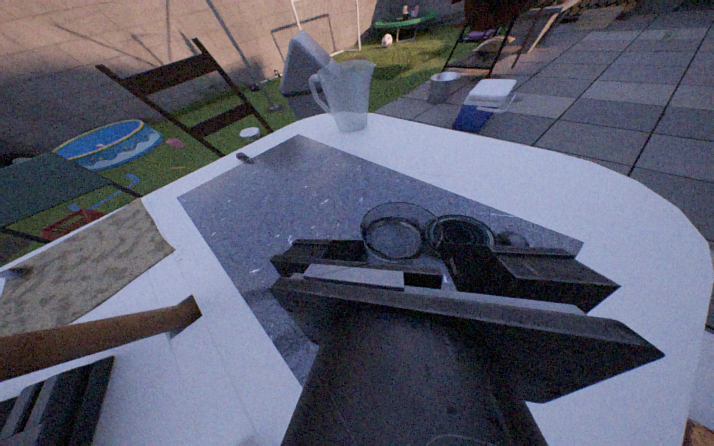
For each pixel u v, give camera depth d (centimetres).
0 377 10.7
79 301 25.1
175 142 194.4
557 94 153.8
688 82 136.5
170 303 23.0
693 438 23.9
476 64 169.9
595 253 19.2
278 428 14.8
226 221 30.4
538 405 13.5
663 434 12.0
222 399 16.5
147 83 55.4
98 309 24.1
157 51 225.4
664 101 127.5
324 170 34.9
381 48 344.8
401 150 35.4
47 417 14.9
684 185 87.4
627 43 194.4
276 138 46.5
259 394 16.3
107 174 190.0
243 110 78.4
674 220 20.0
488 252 6.7
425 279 5.7
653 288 16.7
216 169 41.6
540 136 124.9
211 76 274.8
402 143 36.8
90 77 207.2
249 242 26.9
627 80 150.8
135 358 19.7
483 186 26.9
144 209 36.1
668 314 15.5
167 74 57.3
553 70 182.1
